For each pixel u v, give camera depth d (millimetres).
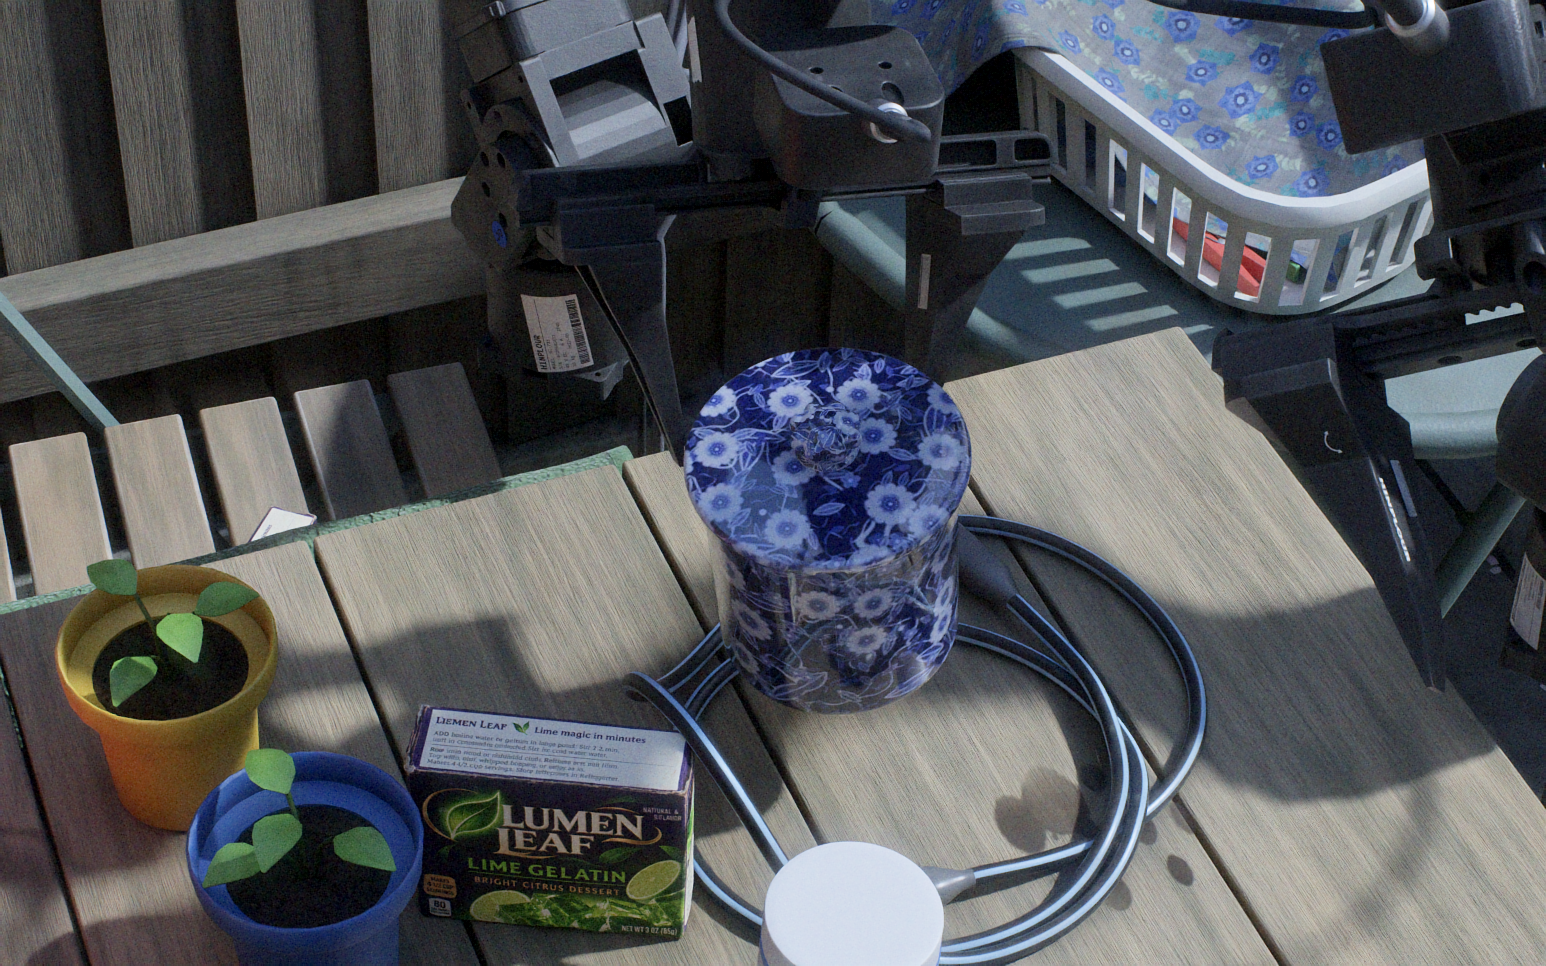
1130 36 1463
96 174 1839
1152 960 934
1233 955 937
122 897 937
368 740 992
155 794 943
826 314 2170
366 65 1869
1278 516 1090
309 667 1016
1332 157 1421
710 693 1007
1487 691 2189
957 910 947
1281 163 1430
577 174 888
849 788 984
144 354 1890
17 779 972
